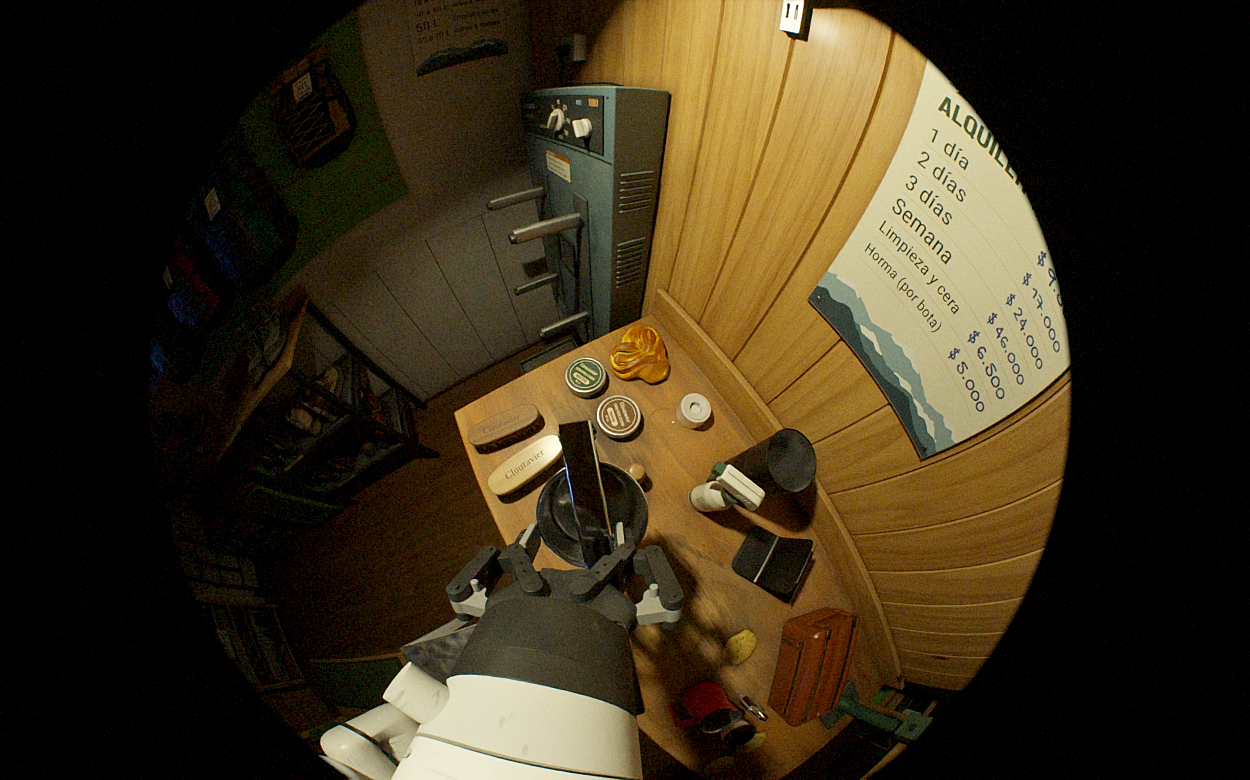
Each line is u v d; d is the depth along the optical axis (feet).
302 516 2.856
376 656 1.648
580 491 0.637
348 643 2.316
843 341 0.937
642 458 1.772
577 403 1.943
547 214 2.386
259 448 1.602
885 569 0.906
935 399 0.544
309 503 2.802
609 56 0.852
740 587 1.367
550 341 5.721
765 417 1.614
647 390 1.997
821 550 1.423
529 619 0.248
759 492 1.033
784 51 0.277
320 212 1.332
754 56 0.386
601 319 2.625
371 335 3.092
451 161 1.999
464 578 0.409
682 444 1.817
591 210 1.660
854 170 0.477
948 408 0.485
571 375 1.926
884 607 0.872
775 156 0.724
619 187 1.330
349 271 2.175
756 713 0.704
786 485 1.279
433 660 1.081
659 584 0.411
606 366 2.083
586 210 1.690
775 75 0.409
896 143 0.251
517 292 3.010
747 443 1.817
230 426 1.014
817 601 1.240
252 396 1.217
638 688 0.461
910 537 0.728
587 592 0.375
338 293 2.251
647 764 1.700
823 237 0.781
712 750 0.676
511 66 1.292
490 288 3.911
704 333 1.879
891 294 0.608
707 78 0.638
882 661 0.693
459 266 3.264
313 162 0.768
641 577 1.430
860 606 1.071
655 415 1.910
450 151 1.887
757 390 1.666
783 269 1.061
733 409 1.913
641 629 1.269
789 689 0.779
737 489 1.040
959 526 0.408
